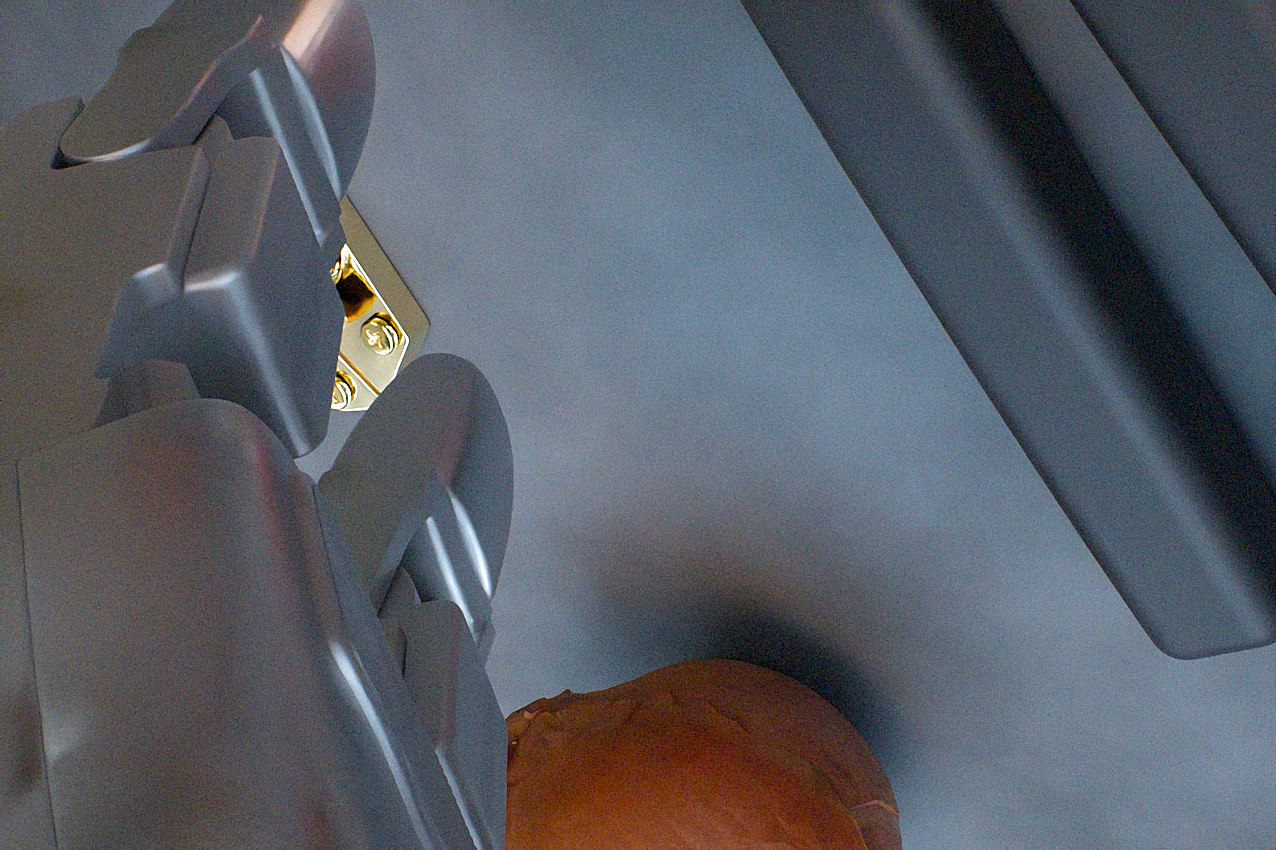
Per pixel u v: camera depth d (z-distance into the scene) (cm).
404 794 12.7
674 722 31.7
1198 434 26.6
